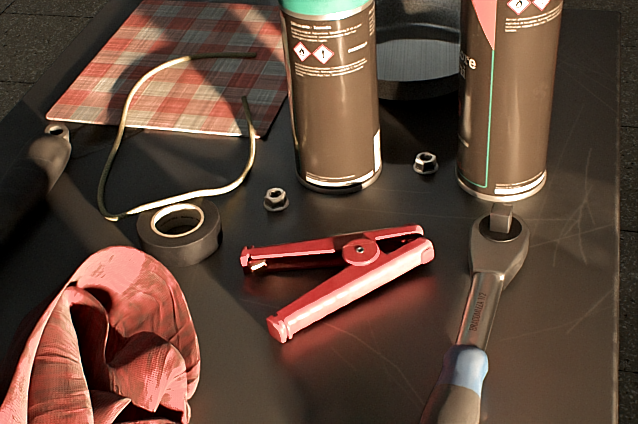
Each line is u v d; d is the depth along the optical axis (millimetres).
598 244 623
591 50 816
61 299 541
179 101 798
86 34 913
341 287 585
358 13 602
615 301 582
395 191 684
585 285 594
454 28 829
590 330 564
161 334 568
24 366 469
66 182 724
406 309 590
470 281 605
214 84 816
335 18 596
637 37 2614
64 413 473
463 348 534
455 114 755
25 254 661
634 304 1828
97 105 804
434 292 600
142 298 581
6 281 640
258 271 626
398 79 777
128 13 941
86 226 680
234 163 726
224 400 544
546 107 628
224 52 850
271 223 666
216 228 641
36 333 485
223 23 903
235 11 920
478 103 623
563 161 696
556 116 742
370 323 583
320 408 534
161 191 706
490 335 567
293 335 580
